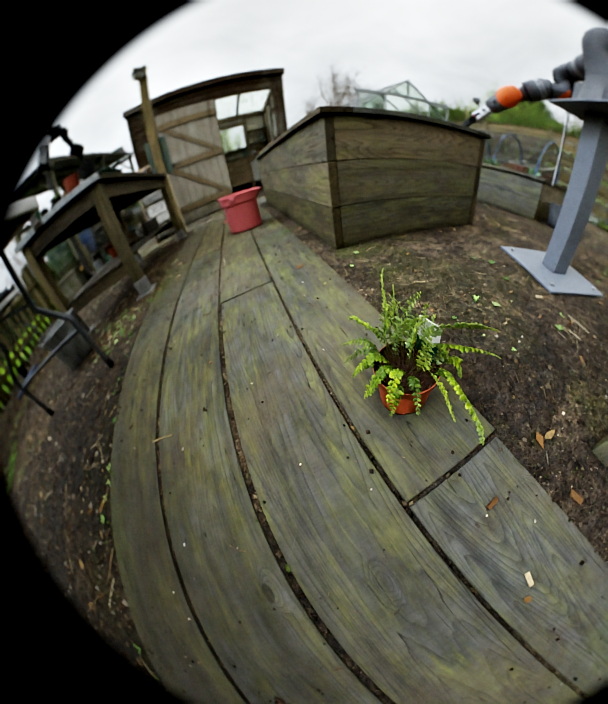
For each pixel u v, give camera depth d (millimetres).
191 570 191
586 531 234
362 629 174
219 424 400
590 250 1321
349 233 929
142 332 622
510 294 709
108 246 817
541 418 404
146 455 320
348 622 181
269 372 493
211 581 189
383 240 1011
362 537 280
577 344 549
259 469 346
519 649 112
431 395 454
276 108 1970
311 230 1143
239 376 486
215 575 199
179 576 177
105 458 283
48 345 294
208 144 1792
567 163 2754
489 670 95
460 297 682
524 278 799
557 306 680
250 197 1222
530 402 431
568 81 317
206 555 220
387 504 316
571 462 329
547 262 877
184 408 417
